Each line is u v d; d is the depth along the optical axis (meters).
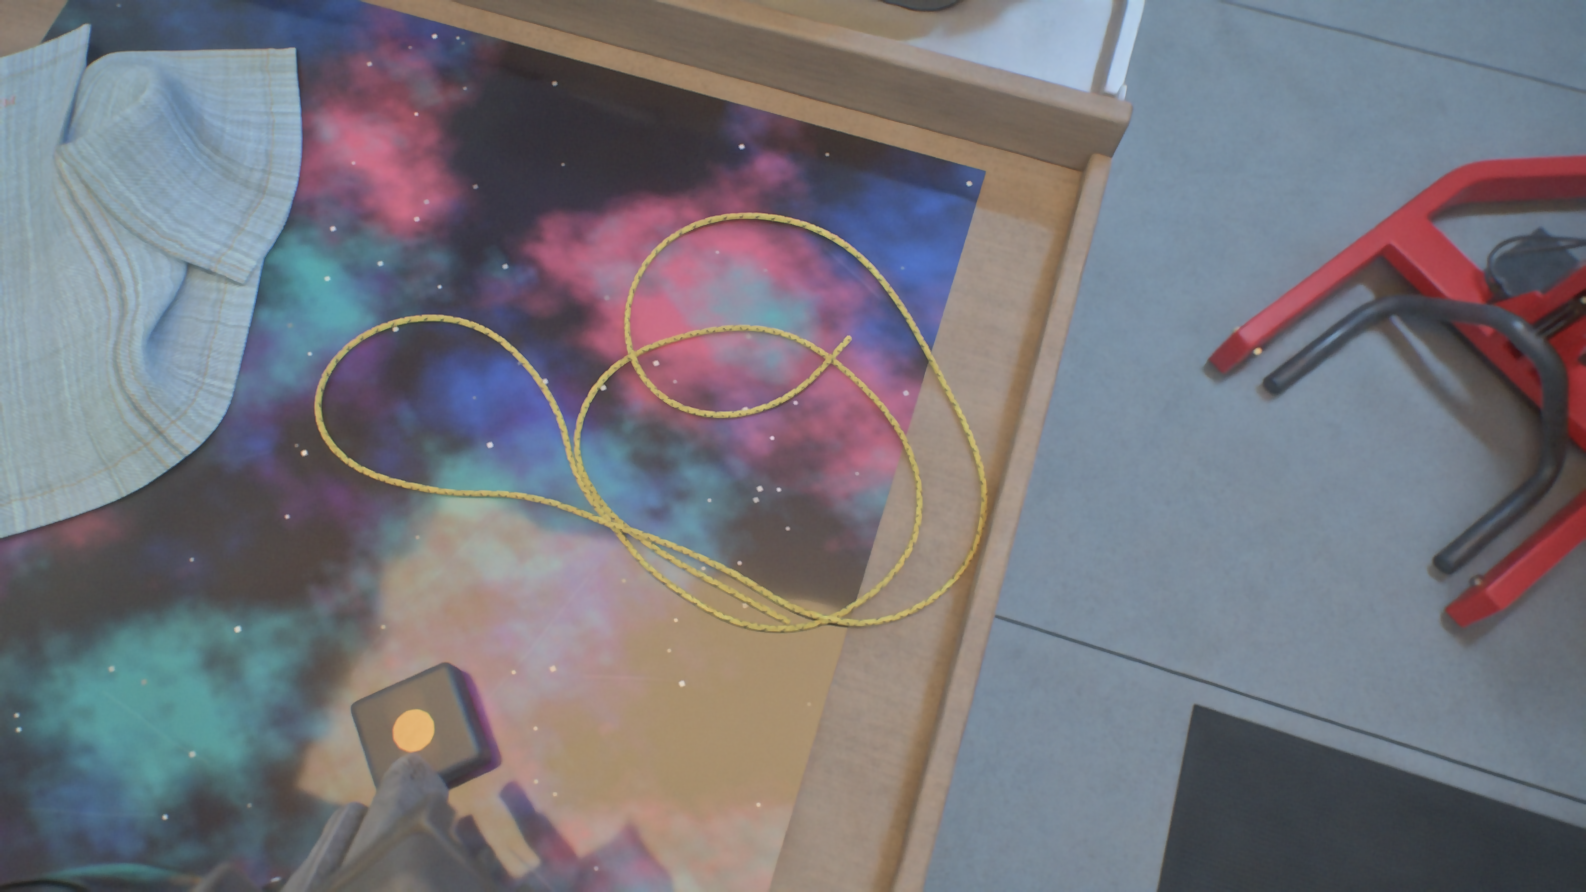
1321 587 1.429
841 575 0.542
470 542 0.548
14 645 0.533
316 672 0.528
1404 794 1.340
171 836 0.504
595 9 0.622
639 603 0.538
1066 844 1.329
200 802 0.509
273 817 0.506
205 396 0.571
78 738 0.519
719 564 0.541
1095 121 0.576
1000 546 0.525
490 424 0.569
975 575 0.534
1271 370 1.530
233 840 0.503
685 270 0.597
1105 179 0.591
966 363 0.580
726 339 0.584
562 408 0.572
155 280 0.576
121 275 0.577
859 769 0.513
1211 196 1.622
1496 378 1.524
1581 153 1.642
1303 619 1.416
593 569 0.543
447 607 0.538
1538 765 1.355
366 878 0.272
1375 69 1.694
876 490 0.556
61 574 0.545
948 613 0.537
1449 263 1.487
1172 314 1.559
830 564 0.543
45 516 0.551
